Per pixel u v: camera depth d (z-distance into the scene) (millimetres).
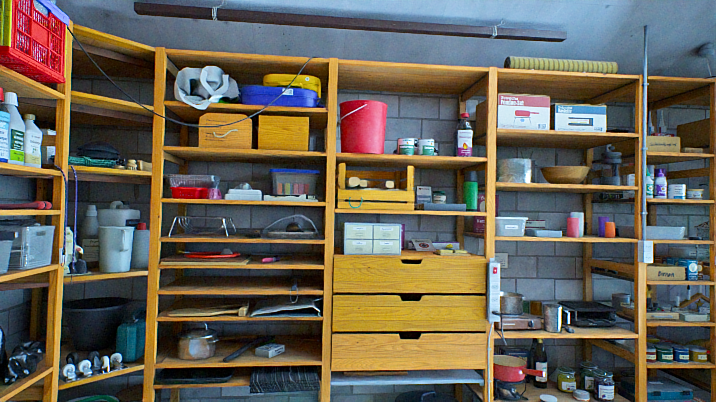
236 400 2765
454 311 2382
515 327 2495
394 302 2349
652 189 2567
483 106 2677
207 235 2511
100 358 2302
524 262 2984
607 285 3041
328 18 2347
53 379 1909
